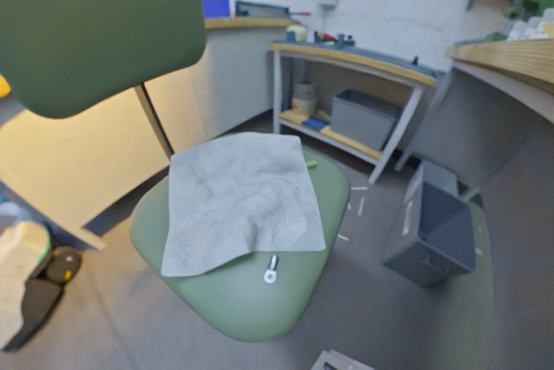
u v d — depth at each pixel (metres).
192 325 0.539
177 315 0.558
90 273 0.614
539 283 0.234
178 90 0.714
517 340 0.211
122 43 0.196
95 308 0.514
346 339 0.511
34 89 0.121
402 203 0.946
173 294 0.612
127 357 0.419
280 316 0.198
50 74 0.131
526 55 0.086
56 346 0.360
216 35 0.697
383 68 0.619
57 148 0.411
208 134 0.998
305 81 1.178
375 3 0.707
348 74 1.104
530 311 0.222
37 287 0.390
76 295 0.530
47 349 0.337
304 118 1.231
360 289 0.638
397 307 0.570
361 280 0.663
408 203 0.729
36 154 0.354
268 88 1.202
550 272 0.212
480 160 0.720
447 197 0.623
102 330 0.463
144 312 0.546
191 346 0.487
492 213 0.587
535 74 0.075
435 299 0.566
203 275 0.227
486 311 0.474
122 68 0.220
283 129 1.496
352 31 0.897
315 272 0.242
